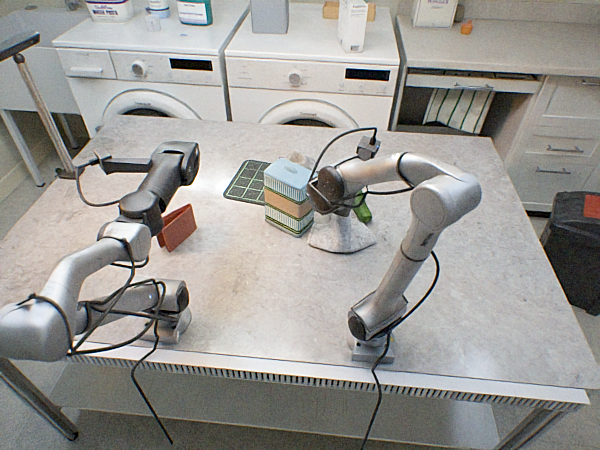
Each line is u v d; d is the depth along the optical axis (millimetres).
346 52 1553
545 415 952
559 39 1888
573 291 1842
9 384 1128
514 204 1236
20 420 1481
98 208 1191
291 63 1566
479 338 895
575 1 2020
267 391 1342
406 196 1256
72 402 1305
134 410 1290
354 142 1481
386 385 831
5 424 1470
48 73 1916
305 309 944
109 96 1752
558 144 1950
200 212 1186
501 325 921
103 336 884
